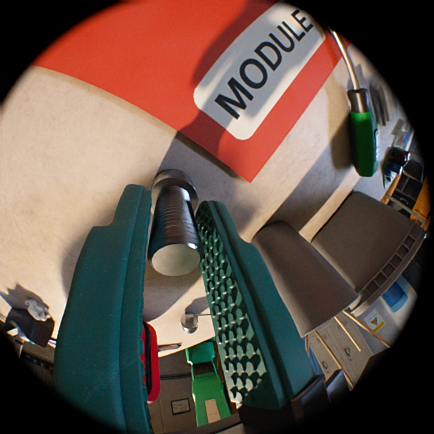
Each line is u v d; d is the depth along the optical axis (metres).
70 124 0.062
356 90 0.060
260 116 0.079
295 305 0.082
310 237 0.169
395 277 0.066
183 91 0.065
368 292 0.084
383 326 0.772
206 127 0.078
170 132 0.080
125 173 0.087
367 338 0.871
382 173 0.138
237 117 0.077
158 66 0.055
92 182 0.085
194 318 0.204
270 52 0.055
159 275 0.149
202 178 0.100
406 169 0.911
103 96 0.060
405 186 0.911
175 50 0.051
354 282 0.103
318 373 1.047
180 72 0.059
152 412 1.364
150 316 0.205
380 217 0.098
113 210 0.099
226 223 0.053
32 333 0.128
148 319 0.211
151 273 0.145
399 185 1.155
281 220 0.139
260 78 0.065
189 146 0.086
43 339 0.145
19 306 0.154
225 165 0.098
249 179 0.102
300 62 0.058
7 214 0.073
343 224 0.137
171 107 0.069
